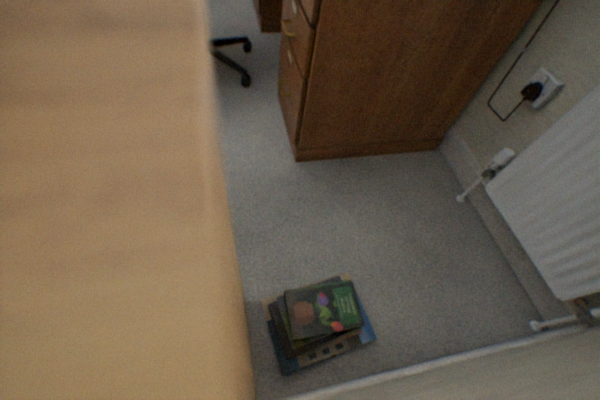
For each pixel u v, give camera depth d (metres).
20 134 0.072
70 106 0.078
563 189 0.791
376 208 1.127
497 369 0.442
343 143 1.177
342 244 1.028
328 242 1.026
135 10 0.108
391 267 1.000
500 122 1.039
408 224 1.103
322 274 0.961
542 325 0.911
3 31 0.092
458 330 0.908
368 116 1.075
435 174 1.258
